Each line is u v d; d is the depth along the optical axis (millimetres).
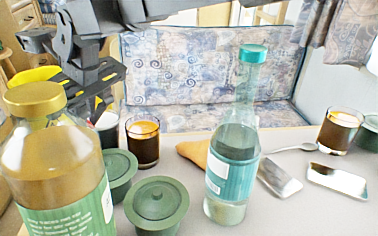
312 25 1020
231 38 1142
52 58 2581
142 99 1232
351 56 891
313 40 1063
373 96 924
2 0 1858
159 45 1103
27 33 396
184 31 1122
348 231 449
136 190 410
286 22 1427
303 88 1294
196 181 516
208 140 524
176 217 373
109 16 255
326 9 983
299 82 1320
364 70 918
